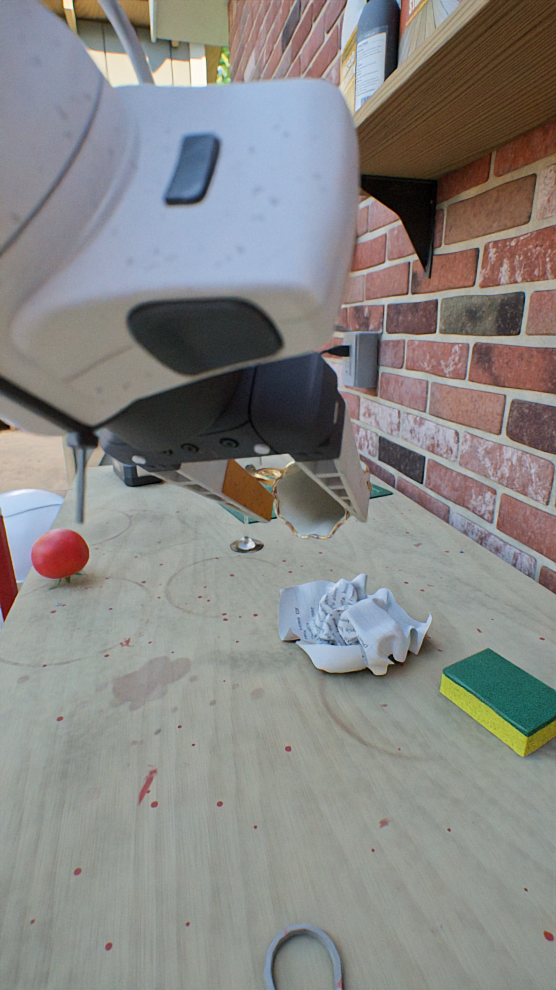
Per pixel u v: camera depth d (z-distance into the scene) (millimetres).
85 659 455
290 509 305
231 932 248
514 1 363
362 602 444
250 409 172
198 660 453
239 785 329
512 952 239
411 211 827
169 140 111
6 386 116
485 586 579
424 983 228
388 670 438
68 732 373
